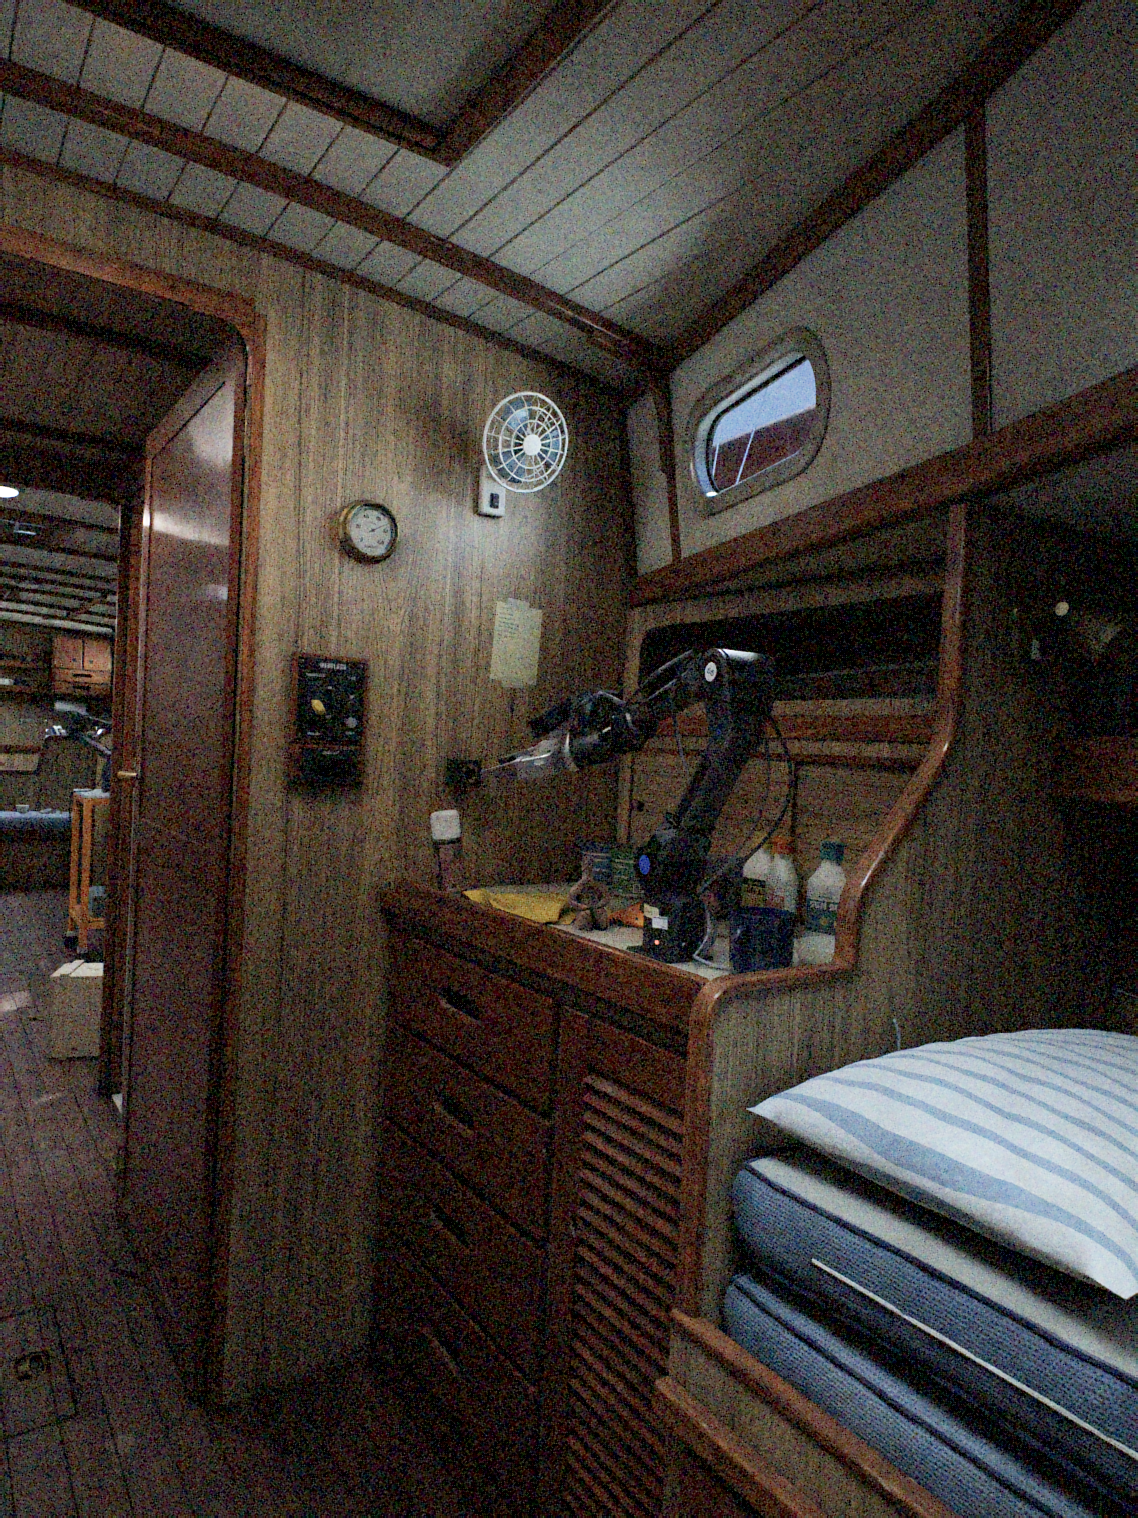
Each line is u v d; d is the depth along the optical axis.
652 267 1.530
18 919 5.585
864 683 1.969
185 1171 1.750
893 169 1.158
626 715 1.396
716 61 1.098
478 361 1.820
